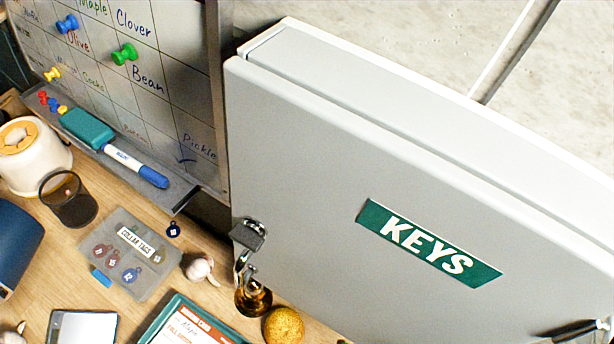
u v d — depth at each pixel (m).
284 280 0.368
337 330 0.399
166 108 0.367
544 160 0.165
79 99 0.510
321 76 0.176
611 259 0.130
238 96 0.183
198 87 0.305
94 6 0.304
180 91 0.327
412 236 0.186
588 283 0.138
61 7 0.341
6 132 0.530
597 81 0.143
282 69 0.175
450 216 0.160
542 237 0.137
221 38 0.242
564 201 0.147
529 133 0.179
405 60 0.197
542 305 0.167
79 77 0.447
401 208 0.175
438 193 0.154
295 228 0.261
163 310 0.495
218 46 0.247
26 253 0.470
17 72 0.689
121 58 0.308
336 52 0.195
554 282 0.150
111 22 0.308
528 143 0.172
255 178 0.239
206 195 0.525
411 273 0.216
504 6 0.147
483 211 0.146
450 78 0.189
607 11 0.118
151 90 0.357
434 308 0.232
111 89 0.413
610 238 0.137
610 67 0.134
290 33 0.201
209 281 0.571
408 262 0.208
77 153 0.691
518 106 0.177
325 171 0.188
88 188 0.641
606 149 0.161
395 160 0.154
